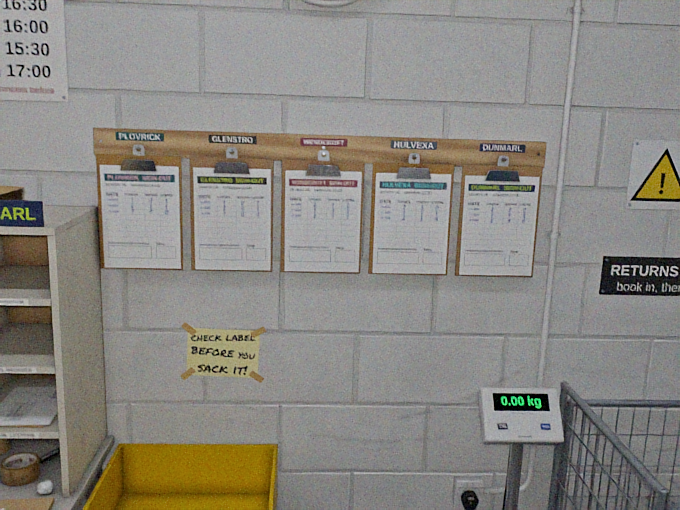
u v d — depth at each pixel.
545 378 2.077
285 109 1.872
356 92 1.868
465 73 1.872
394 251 1.928
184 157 1.864
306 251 1.915
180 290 1.962
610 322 2.049
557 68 1.882
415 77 1.867
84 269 1.783
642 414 2.120
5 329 1.879
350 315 2.004
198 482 2.055
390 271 1.940
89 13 1.790
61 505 1.676
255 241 1.902
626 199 1.968
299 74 1.850
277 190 1.914
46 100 1.828
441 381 2.063
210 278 1.959
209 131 1.854
